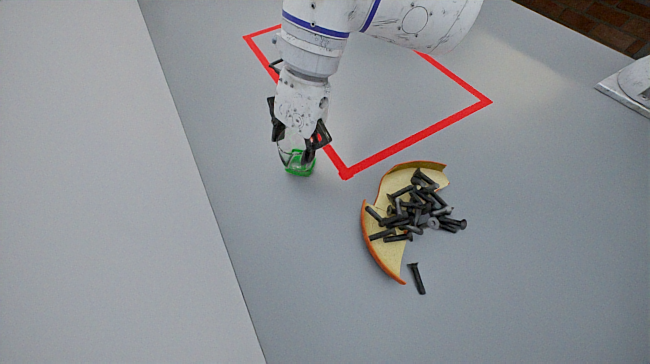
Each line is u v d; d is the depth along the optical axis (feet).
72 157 0.659
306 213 1.596
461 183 1.673
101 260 0.579
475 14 0.922
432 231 1.510
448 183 1.596
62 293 0.460
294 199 1.651
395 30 0.972
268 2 3.036
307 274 1.405
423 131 1.915
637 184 1.629
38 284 0.430
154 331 0.624
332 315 1.297
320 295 1.348
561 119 1.932
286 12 0.943
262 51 2.522
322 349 1.224
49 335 0.408
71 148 0.673
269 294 1.358
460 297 1.322
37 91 0.662
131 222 0.755
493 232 1.495
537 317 1.266
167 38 2.695
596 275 1.358
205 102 2.161
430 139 1.874
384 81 2.229
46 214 0.508
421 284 1.322
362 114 2.030
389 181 1.611
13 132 0.533
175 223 1.027
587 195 1.600
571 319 1.258
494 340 1.222
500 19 2.675
